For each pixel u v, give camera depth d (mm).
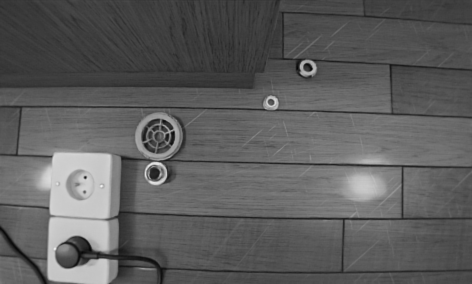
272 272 434
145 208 443
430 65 458
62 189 410
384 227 437
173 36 288
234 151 449
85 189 425
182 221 441
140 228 440
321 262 433
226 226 439
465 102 452
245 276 432
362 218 439
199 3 230
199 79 418
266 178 445
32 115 458
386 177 443
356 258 433
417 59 459
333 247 435
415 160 445
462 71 457
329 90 456
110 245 409
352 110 453
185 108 456
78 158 414
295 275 432
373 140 448
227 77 407
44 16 246
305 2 469
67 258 372
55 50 318
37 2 224
